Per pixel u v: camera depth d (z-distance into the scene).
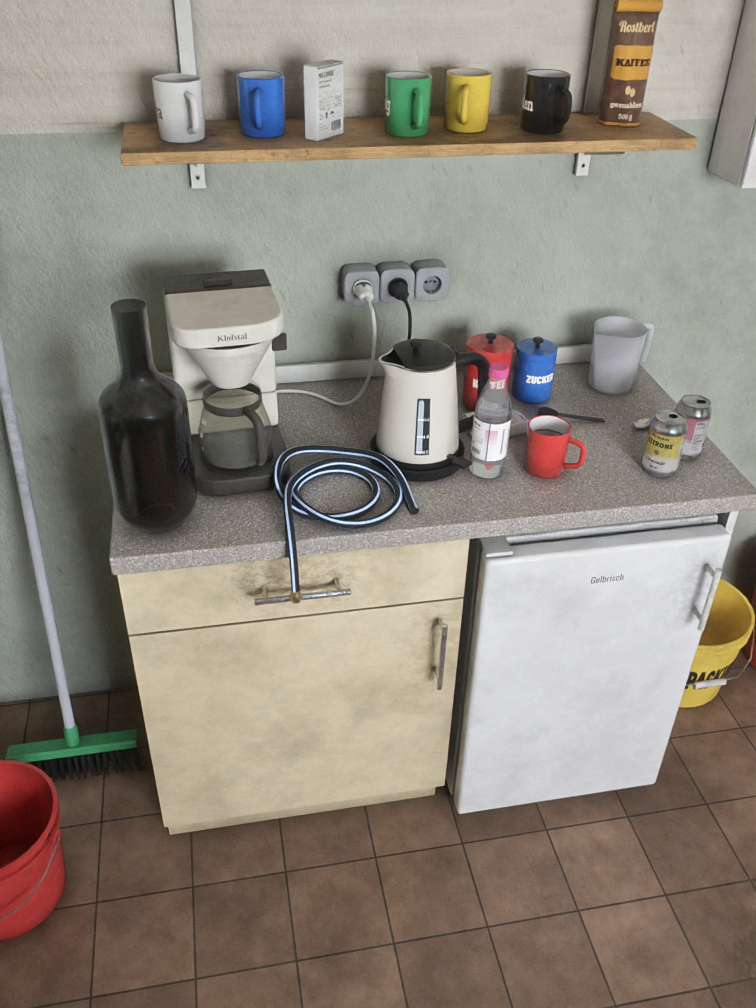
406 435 1.639
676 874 2.010
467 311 1.979
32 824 1.993
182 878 1.974
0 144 1.613
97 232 1.732
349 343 1.968
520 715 1.883
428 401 1.603
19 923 1.833
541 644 1.771
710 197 1.935
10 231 1.701
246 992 1.780
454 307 1.967
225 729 1.795
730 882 1.997
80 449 1.990
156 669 1.669
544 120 1.601
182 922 1.893
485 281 1.946
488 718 1.869
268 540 1.521
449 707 1.887
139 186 1.699
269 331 1.472
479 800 2.026
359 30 1.618
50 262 1.747
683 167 1.885
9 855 2.005
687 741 2.315
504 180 1.828
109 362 1.887
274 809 1.969
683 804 2.160
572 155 1.826
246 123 1.539
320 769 1.921
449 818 2.113
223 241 1.788
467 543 1.638
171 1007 1.754
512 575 1.650
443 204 1.831
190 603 1.595
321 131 1.538
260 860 2.014
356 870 2.000
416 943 1.869
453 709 1.985
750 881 2.000
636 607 1.763
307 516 1.564
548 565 1.653
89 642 2.307
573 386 1.992
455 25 1.645
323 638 1.705
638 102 1.655
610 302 2.035
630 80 1.629
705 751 2.290
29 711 2.345
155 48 1.573
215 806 1.925
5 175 1.644
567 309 2.024
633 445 1.797
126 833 2.061
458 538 1.588
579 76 1.739
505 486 1.669
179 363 1.627
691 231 1.973
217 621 1.631
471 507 1.612
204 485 1.605
